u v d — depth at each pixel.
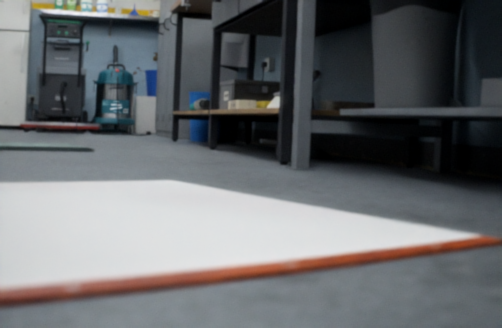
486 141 2.181
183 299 0.537
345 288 0.595
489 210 1.231
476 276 0.658
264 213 1.038
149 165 2.086
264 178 1.772
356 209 1.179
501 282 0.633
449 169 2.327
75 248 0.693
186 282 0.577
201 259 0.671
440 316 0.511
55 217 0.899
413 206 1.256
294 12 2.362
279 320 0.489
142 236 0.787
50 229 0.803
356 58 3.164
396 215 1.116
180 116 4.515
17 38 6.012
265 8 2.644
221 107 3.858
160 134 5.710
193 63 5.096
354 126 2.221
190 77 5.095
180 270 0.616
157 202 1.120
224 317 0.492
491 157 2.153
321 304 0.538
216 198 1.216
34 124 5.648
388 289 0.596
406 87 1.955
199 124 4.677
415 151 2.526
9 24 5.984
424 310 0.528
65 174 1.636
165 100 5.445
